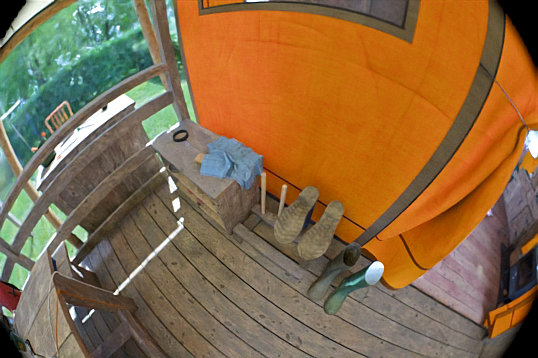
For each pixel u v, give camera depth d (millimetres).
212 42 755
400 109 462
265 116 905
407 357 572
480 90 201
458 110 304
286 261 1047
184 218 1299
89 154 744
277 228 745
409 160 542
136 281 974
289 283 1030
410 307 827
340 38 437
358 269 1055
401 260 694
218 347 771
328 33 448
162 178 1344
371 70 448
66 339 168
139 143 1152
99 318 728
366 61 438
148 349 575
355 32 392
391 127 524
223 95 994
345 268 784
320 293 936
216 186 861
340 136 698
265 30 567
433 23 202
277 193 1330
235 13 567
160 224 1259
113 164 1033
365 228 936
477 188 321
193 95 1188
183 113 1186
